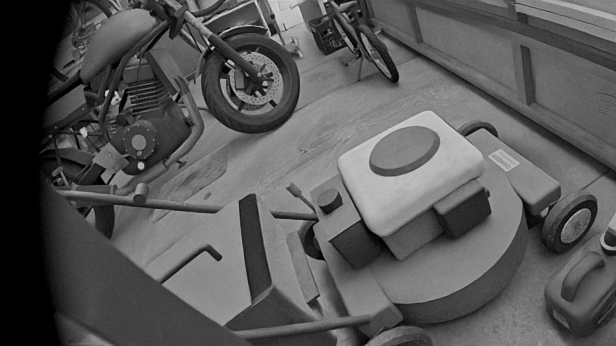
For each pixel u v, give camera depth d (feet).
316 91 5.529
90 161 1.883
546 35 3.504
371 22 8.177
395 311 2.166
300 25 9.415
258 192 3.538
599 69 3.067
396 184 2.064
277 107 4.556
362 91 5.448
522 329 2.716
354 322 1.840
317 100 5.268
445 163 2.230
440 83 5.595
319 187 2.111
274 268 1.514
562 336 2.699
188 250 1.381
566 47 3.290
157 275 1.188
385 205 1.951
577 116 4.202
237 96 3.753
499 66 4.813
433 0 4.797
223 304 1.208
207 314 1.139
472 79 5.367
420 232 2.349
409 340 2.057
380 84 5.620
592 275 2.550
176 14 2.437
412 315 2.345
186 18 2.629
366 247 2.072
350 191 2.061
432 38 5.977
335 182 2.157
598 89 3.674
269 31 8.991
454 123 4.729
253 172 3.812
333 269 2.195
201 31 2.912
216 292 1.244
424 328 2.623
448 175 2.215
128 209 2.904
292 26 9.314
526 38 3.528
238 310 1.211
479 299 2.558
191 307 0.217
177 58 6.001
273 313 1.402
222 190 3.496
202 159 3.947
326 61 6.605
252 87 4.027
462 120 4.786
